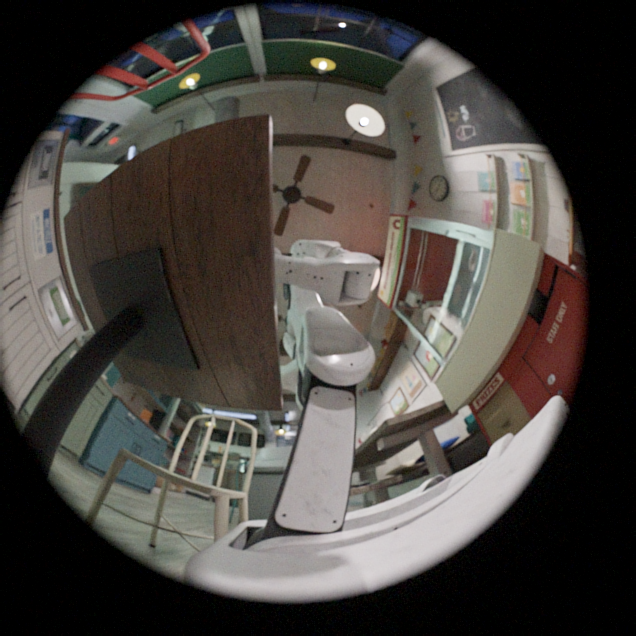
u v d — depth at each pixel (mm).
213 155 168
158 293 253
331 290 423
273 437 4755
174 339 302
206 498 1647
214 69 523
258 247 235
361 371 291
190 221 213
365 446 726
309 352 334
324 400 286
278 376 361
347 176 1931
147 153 145
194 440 2099
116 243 215
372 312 2954
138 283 243
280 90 1202
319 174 1938
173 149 153
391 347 2093
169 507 508
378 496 378
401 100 834
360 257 422
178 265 245
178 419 2205
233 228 222
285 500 123
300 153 1791
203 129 144
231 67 564
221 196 199
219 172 182
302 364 509
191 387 400
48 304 295
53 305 339
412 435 614
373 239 2353
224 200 202
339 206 2149
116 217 190
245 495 344
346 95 1195
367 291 443
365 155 1744
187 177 180
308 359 332
